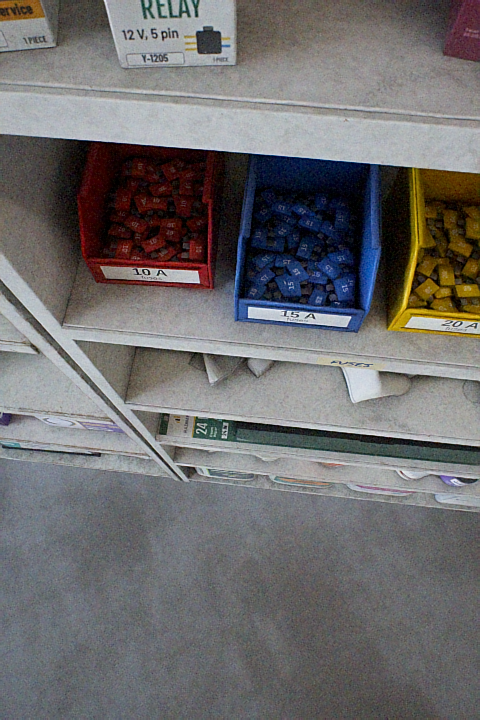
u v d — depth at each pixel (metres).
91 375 0.518
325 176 0.407
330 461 0.831
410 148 0.182
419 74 0.180
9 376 0.749
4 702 1.240
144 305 0.402
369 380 0.575
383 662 1.275
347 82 0.179
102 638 1.297
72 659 1.278
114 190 0.436
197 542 1.390
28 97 0.179
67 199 0.382
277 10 0.195
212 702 1.241
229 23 0.167
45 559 1.373
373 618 1.315
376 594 1.338
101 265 0.379
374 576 1.355
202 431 0.846
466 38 0.176
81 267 0.416
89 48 0.186
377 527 1.405
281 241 0.395
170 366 0.632
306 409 0.610
